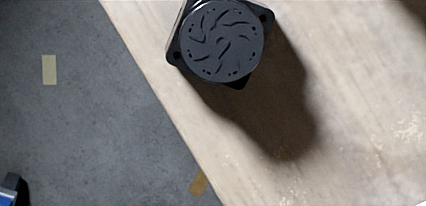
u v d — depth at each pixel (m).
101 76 1.223
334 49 0.326
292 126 0.335
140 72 1.214
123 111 1.231
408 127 0.329
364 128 0.331
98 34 1.209
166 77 0.337
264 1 0.325
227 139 0.340
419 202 0.335
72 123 1.246
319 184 0.339
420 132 0.329
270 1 0.325
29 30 1.222
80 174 1.263
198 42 0.299
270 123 0.336
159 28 0.333
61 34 1.217
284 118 0.335
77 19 1.208
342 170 0.337
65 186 1.271
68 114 1.243
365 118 0.330
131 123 1.233
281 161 0.339
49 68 1.231
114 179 1.257
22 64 1.235
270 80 0.332
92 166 1.257
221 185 0.345
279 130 0.336
